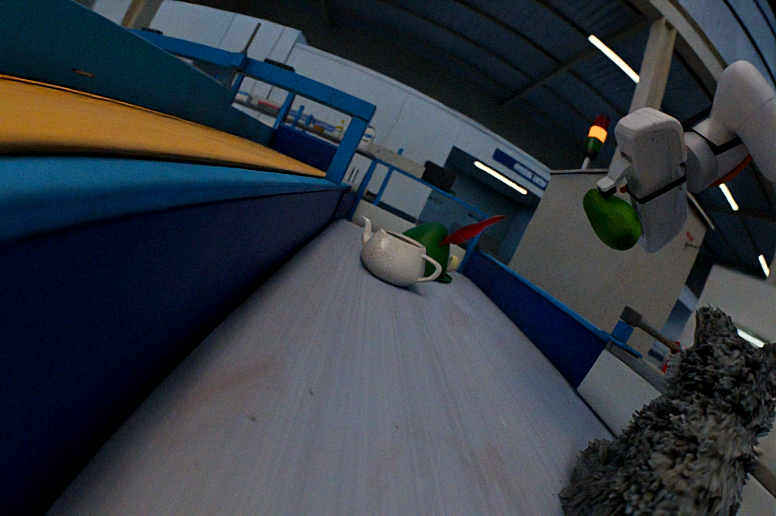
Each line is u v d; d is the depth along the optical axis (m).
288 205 0.318
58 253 0.056
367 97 4.229
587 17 3.360
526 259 0.972
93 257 0.072
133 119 0.201
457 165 8.142
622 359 0.369
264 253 0.305
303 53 4.013
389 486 0.151
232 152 0.277
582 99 5.733
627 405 0.322
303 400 0.191
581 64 4.614
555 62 4.905
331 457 0.155
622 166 0.267
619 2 2.636
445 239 0.816
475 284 1.052
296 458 0.144
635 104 2.443
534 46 4.813
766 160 0.145
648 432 0.143
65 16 0.143
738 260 6.105
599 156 7.646
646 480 0.111
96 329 0.082
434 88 7.946
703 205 5.389
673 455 0.114
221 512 0.094
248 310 0.261
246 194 0.182
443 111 4.297
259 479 0.120
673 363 0.180
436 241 0.806
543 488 0.187
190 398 0.143
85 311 0.074
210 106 0.526
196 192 0.121
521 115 8.138
